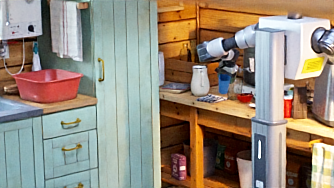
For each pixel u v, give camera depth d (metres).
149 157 5.419
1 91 5.315
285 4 0.503
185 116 5.594
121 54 5.175
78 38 5.074
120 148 5.270
